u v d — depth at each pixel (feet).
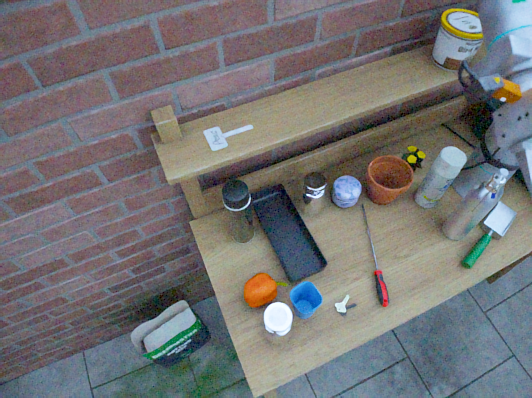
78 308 4.283
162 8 1.981
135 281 4.348
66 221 2.998
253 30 2.345
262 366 2.694
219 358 5.319
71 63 1.989
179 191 3.324
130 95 2.323
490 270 3.076
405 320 2.864
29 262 3.193
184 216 3.689
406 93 2.737
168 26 2.075
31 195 2.606
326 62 2.838
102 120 2.381
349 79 2.835
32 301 3.722
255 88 2.741
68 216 2.961
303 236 3.269
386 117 3.829
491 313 5.606
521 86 1.730
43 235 3.001
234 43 2.353
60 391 5.051
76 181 2.701
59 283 3.689
